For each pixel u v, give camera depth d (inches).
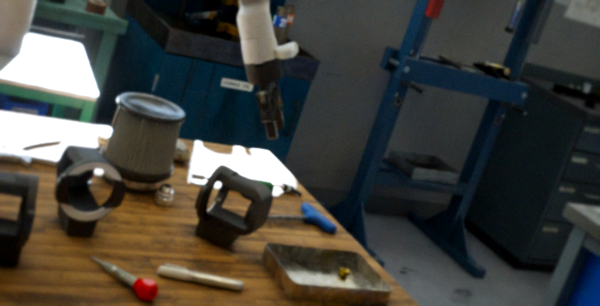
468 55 178.18
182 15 146.45
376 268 66.78
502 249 180.38
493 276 169.57
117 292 51.44
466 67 158.42
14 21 82.01
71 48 92.42
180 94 128.55
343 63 166.14
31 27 113.76
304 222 71.01
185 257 58.51
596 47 192.69
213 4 139.26
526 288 168.98
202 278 55.43
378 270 66.54
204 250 60.41
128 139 64.56
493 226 183.61
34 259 51.95
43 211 58.22
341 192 176.91
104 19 119.64
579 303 99.83
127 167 64.68
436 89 177.84
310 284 57.80
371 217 179.44
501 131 185.78
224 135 134.17
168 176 66.52
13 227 51.01
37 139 68.42
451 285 158.92
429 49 173.48
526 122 179.93
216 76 129.98
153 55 128.96
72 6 122.84
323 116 168.56
